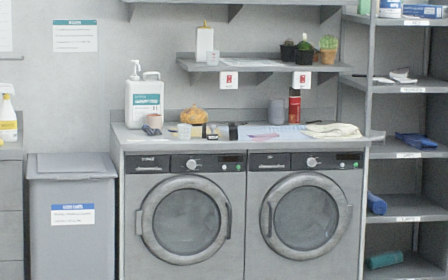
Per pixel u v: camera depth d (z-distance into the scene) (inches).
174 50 204.81
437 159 212.47
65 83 201.57
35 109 201.35
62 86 201.56
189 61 199.39
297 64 198.08
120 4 200.74
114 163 195.31
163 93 196.56
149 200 184.22
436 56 212.14
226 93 208.83
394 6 193.30
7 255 184.46
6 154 179.94
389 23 192.41
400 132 218.59
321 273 195.91
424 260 216.43
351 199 194.16
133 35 202.49
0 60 198.06
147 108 195.78
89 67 201.93
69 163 187.46
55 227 180.67
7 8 196.21
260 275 193.35
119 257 187.28
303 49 196.68
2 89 184.71
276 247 191.01
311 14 209.27
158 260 188.51
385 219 200.29
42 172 179.75
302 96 212.38
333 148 191.25
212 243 188.36
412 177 221.27
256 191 189.83
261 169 189.01
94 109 203.80
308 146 188.51
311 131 198.12
